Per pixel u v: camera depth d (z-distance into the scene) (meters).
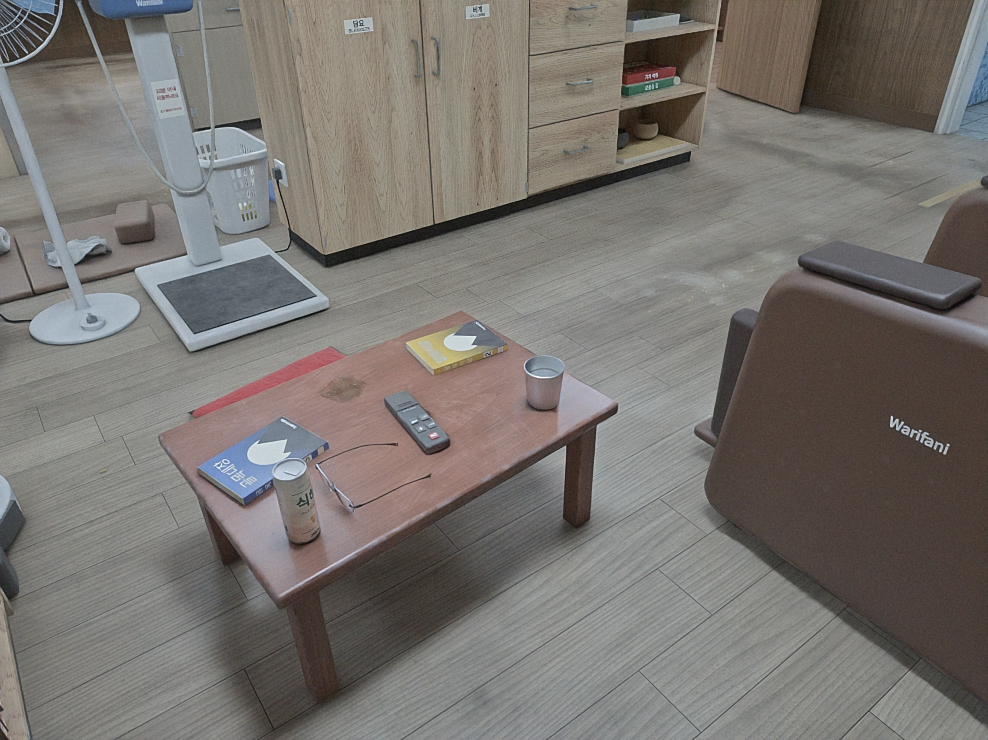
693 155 3.708
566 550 1.509
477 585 1.437
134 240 2.819
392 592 1.427
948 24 3.735
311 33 2.224
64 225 2.999
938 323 1.025
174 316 2.279
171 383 2.054
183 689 1.260
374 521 1.147
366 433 1.334
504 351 1.563
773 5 4.276
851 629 1.337
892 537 1.197
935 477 1.099
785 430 1.305
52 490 1.691
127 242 2.815
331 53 2.286
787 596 1.402
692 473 1.700
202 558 1.509
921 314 1.043
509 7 2.587
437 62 2.477
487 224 2.991
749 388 1.340
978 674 1.152
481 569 1.471
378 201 2.619
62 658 1.316
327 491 1.206
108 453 1.800
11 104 1.991
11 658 1.238
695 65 3.418
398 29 2.381
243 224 2.935
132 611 1.400
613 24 2.895
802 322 1.199
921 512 1.138
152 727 1.203
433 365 1.492
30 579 1.470
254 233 2.956
